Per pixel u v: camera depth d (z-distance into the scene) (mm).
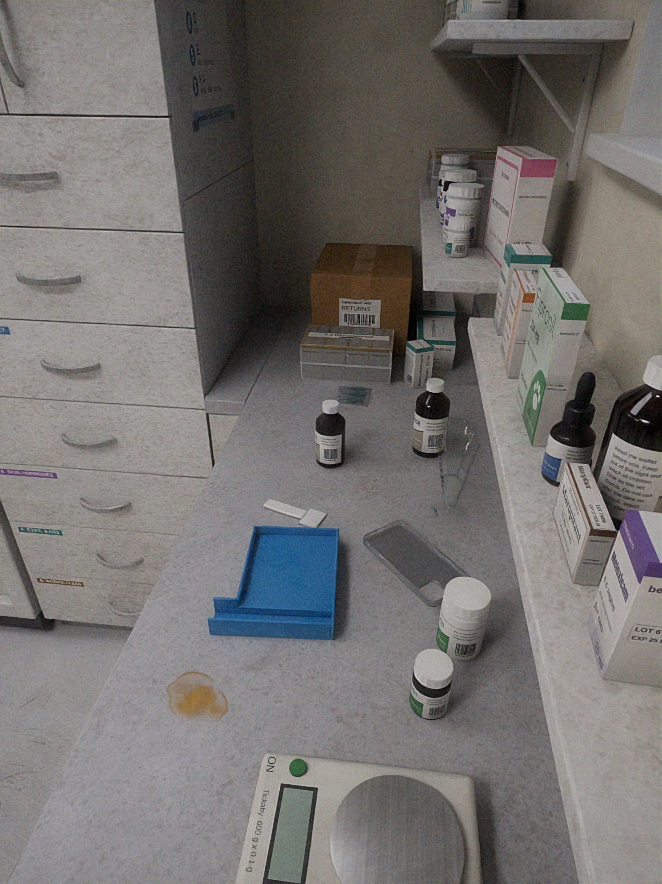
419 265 1695
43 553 1646
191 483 1450
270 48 1456
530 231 786
